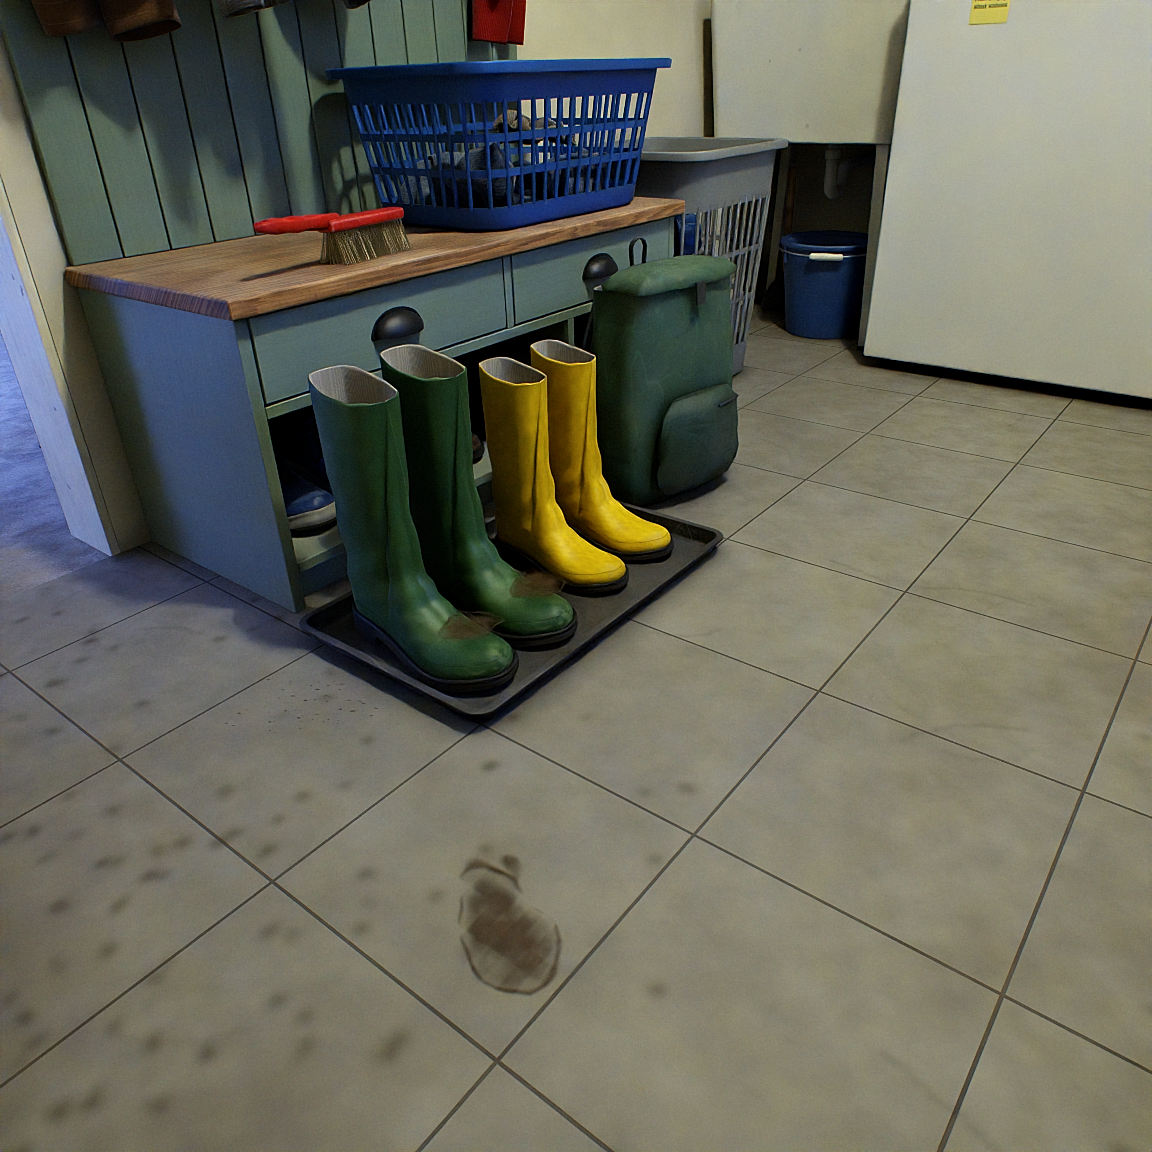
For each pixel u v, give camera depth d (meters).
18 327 1.368
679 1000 0.756
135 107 1.328
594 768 1.012
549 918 0.834
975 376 2.229
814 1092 0.684
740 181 1.978
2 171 1.231
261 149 1.501
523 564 1.436
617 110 1.588
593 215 1.633
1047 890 0.843
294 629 1.292
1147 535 1.461
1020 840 0.899
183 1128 0.676
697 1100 0.682
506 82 1.357
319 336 1.221
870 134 2.211
